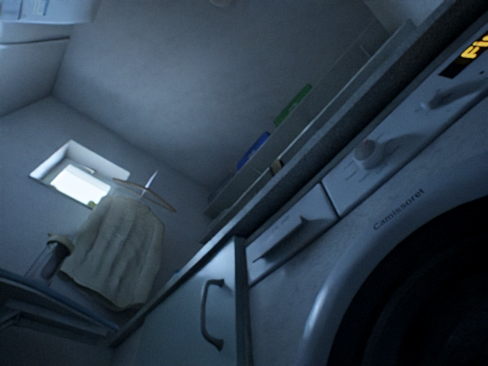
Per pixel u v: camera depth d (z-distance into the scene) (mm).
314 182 452
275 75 1825
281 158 1382
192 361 439
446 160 260
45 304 712
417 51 358
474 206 187
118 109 1923
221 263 549
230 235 577
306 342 244
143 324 833
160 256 1345
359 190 349
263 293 414
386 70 377
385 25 1362
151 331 684
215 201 1935
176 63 1749
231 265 509
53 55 1540
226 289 477
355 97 415
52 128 1607
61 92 1810
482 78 264
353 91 1174
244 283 477
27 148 1369
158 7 1528
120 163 1839
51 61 1559
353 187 362
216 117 2003
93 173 1764
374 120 395
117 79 1787
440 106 295
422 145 295
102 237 1213
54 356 839
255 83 1857
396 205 242
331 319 239
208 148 2159
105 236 1228
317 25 1624
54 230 1166
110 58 1696
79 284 995
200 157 2207
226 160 2233
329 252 344
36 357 808
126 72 1762
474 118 254
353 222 335
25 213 1121
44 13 849
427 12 968
